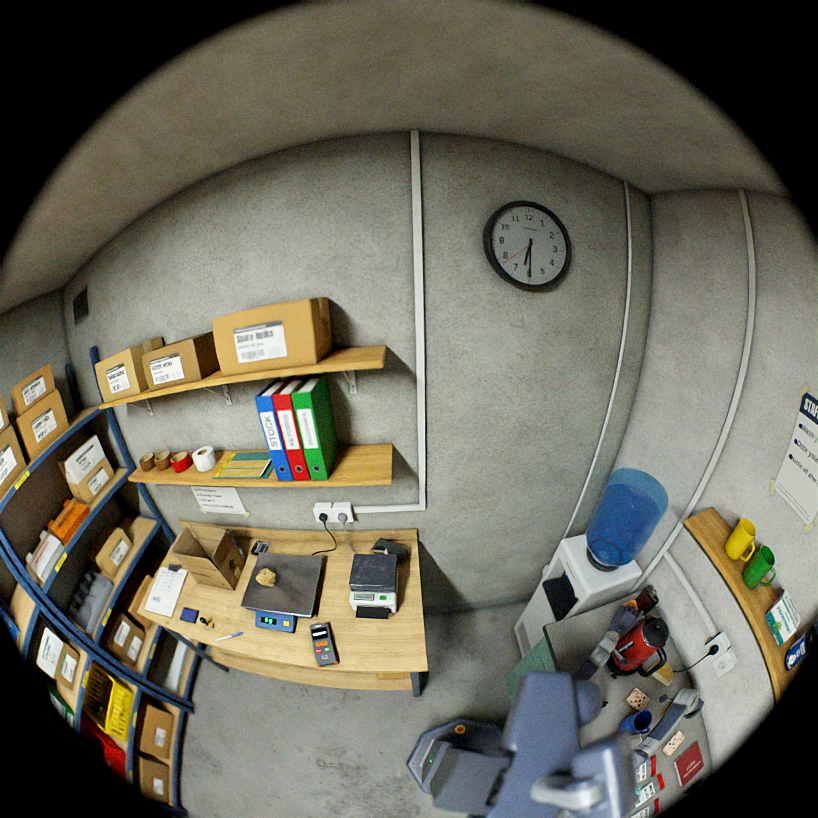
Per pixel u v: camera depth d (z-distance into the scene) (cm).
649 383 90.0
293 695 112.4
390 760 80.1
